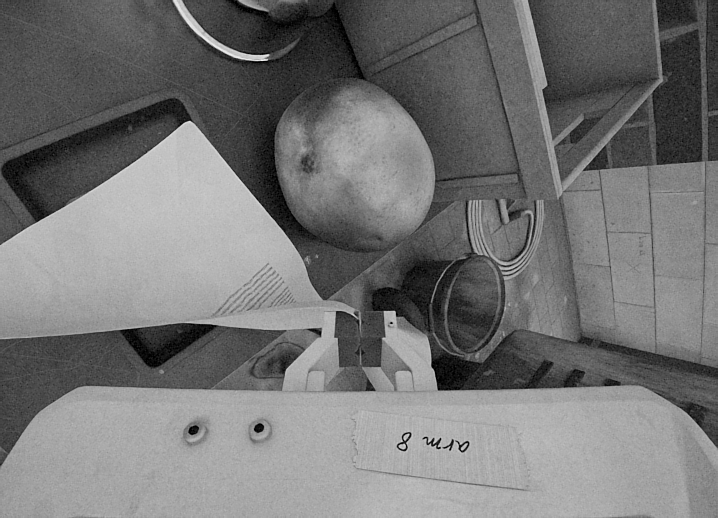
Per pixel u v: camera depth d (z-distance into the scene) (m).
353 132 0.232
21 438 0.096
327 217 0.258
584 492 0.086
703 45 0.419
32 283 0.195
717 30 0.403
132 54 0.241
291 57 0.311
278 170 0.269
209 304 0.271
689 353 1.798
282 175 0.265
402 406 0.106
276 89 0.306
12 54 0.204
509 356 0.446
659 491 0.085
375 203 0.246
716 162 1.321
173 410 0.104
